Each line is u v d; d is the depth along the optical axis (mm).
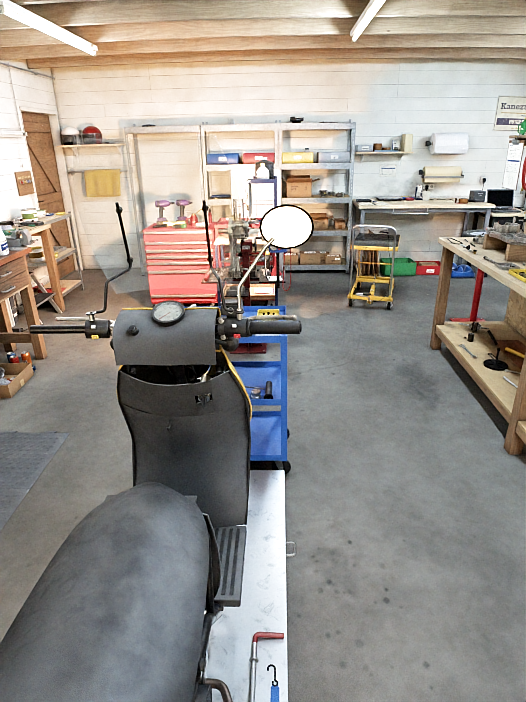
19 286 3358
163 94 5606
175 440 1377
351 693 1429
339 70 5462
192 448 1389
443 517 2112
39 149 5466
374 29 3768
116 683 578
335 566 1878
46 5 3236
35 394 3232
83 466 2494
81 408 3051
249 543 1781
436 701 1400
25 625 687
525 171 3400
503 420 2835
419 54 4863
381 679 1466
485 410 2945
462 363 3189
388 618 1662
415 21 3737
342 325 4355
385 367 3534
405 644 1571
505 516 2106
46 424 2879
